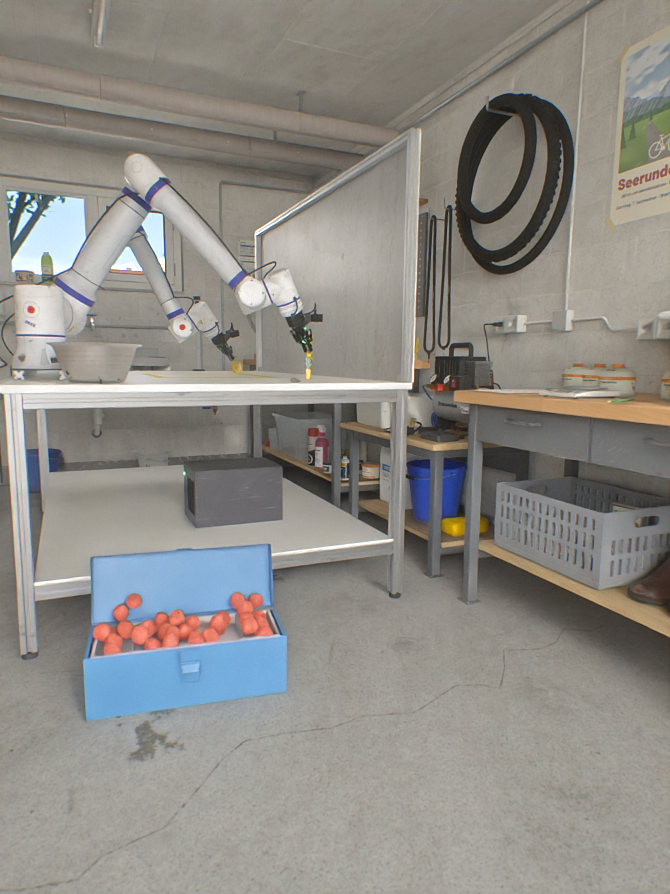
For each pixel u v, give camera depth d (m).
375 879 1.073
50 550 2.105
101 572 1.740
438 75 3.129
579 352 2.464
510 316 2.747
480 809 1.241
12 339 4.186
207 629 1.626
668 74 2.062
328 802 1.254
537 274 2.659
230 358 3.316
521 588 2.435
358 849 1.137
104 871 1.087
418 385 3.468
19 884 1.061
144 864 1.101
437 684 1.710
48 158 4.128
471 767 1.366
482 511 3.092
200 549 1.819
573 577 1.896
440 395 2.770
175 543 2.194
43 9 2.594
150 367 4.569
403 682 1.718
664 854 1.139
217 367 4.767
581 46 2.391
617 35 2.241
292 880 1.070
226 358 4.786
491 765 1.374
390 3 2.510
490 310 2.961
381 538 2.279
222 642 1.594
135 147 4.247
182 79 3.206
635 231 2.204
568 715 1.571
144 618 1.752
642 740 1.474
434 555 2.540
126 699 1.545
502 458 2.787
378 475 3.508
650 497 2.029
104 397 1.813
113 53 2.950
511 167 2.777
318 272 2.962
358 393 2.139
